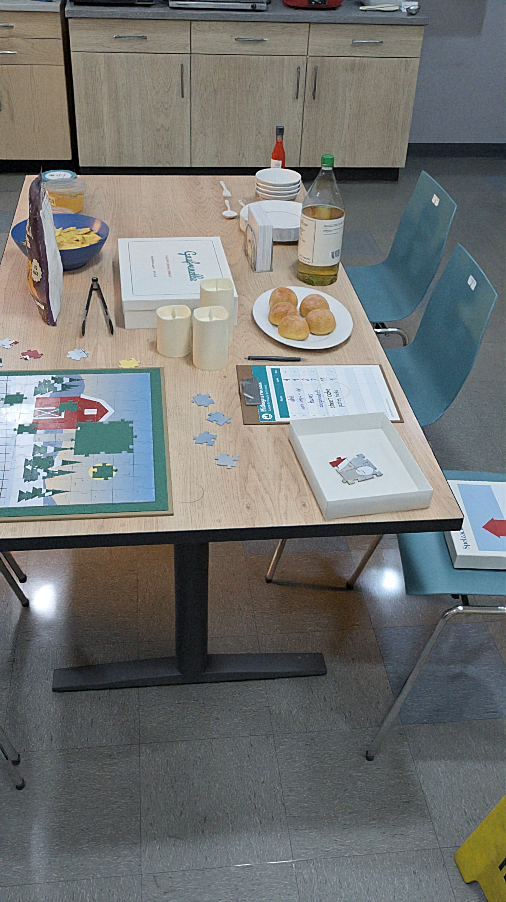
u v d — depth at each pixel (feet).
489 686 7.055
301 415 5.703
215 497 4.998
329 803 6.152
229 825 5.988
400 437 5.332
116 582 7.852
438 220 8.863
